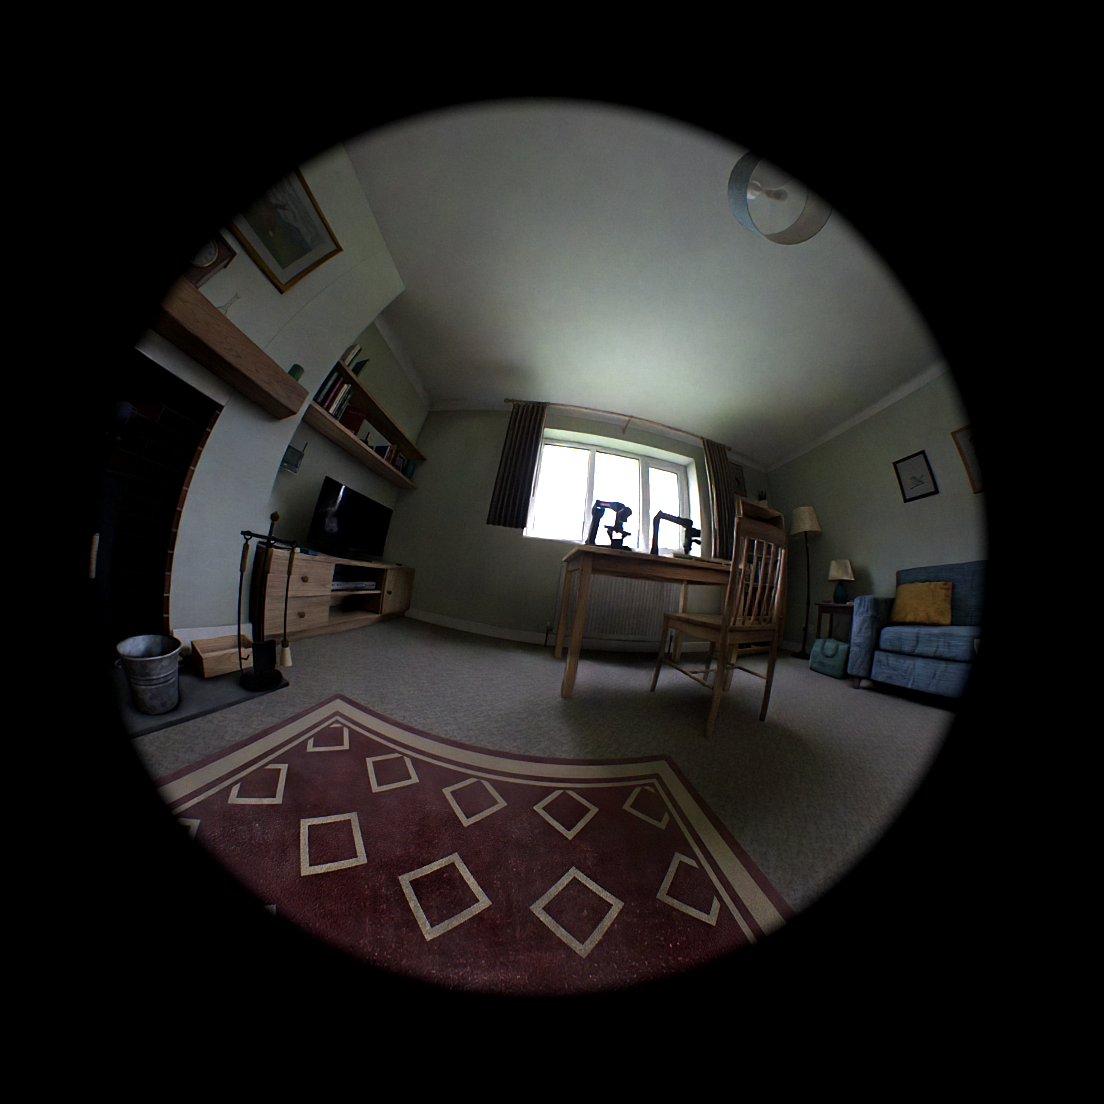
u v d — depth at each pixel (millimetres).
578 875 136
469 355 1452
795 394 910
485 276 777
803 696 558
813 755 222
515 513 1619
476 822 238
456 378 1722
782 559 620
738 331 742
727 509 1631
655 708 765
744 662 1241
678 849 151
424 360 1471
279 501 757
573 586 1694
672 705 776
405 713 549
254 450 417
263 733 198
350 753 301
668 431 2001
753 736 435
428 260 616
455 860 146
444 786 314
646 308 860
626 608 1657
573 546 1842
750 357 870
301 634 710
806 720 389
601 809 290
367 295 579
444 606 1774
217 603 317
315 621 775
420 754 393
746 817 163
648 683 1040
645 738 563
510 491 1697
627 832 219
